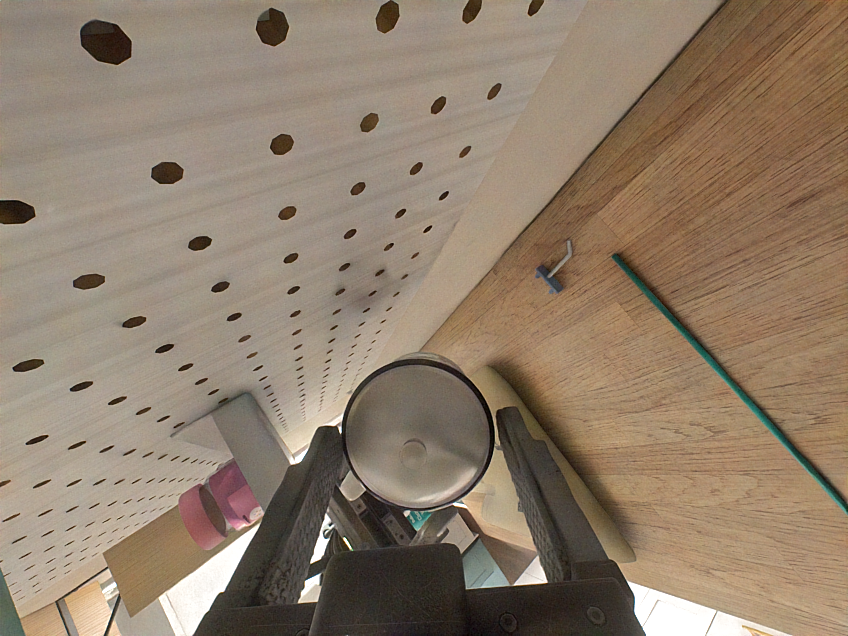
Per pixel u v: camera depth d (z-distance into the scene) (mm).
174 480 322
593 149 328
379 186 125
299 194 104
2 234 64
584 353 445
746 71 229
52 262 75
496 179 246
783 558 362
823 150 219
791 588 371
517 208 340
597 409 472
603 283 380
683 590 502
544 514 125
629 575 588
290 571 125
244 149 80
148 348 123
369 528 336
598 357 430
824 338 259
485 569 4064
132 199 74
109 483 218
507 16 95
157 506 378
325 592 75
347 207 124
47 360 98
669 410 387
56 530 233
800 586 362
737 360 312
